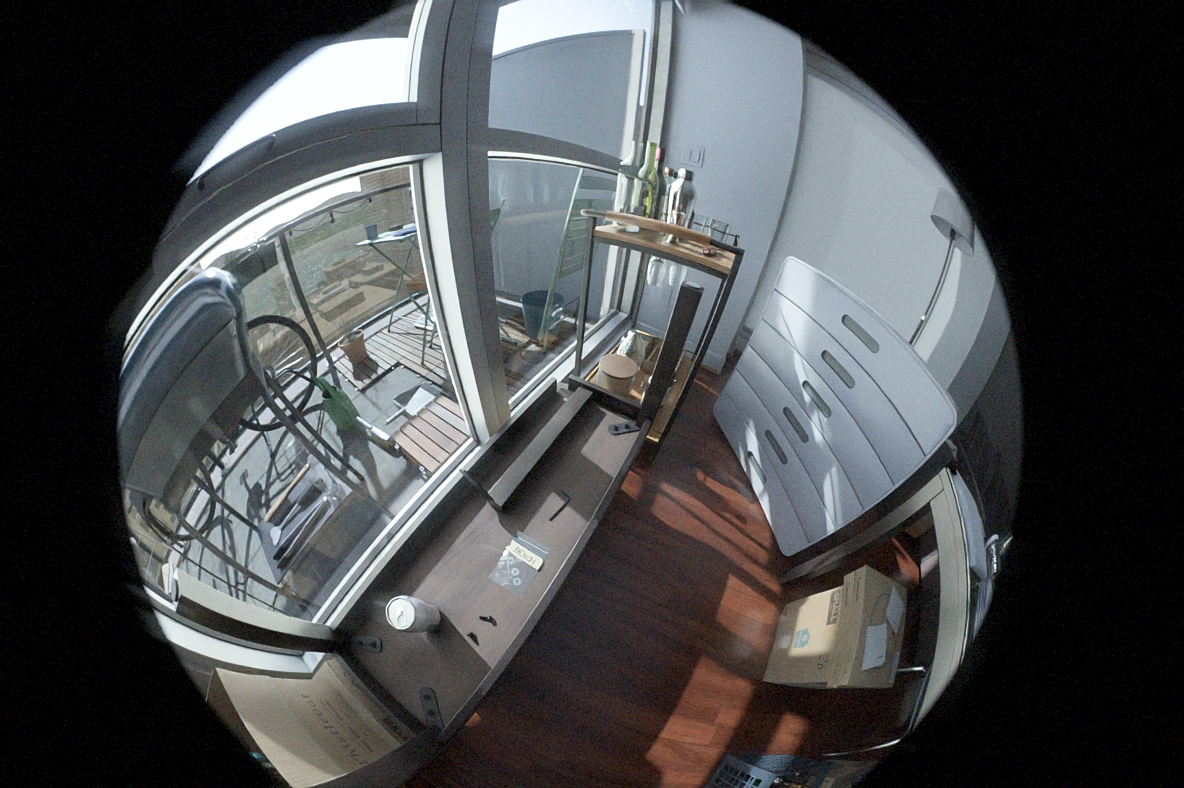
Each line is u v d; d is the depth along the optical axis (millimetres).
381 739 205
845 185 565
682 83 475
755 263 1024
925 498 240
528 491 613
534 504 593
